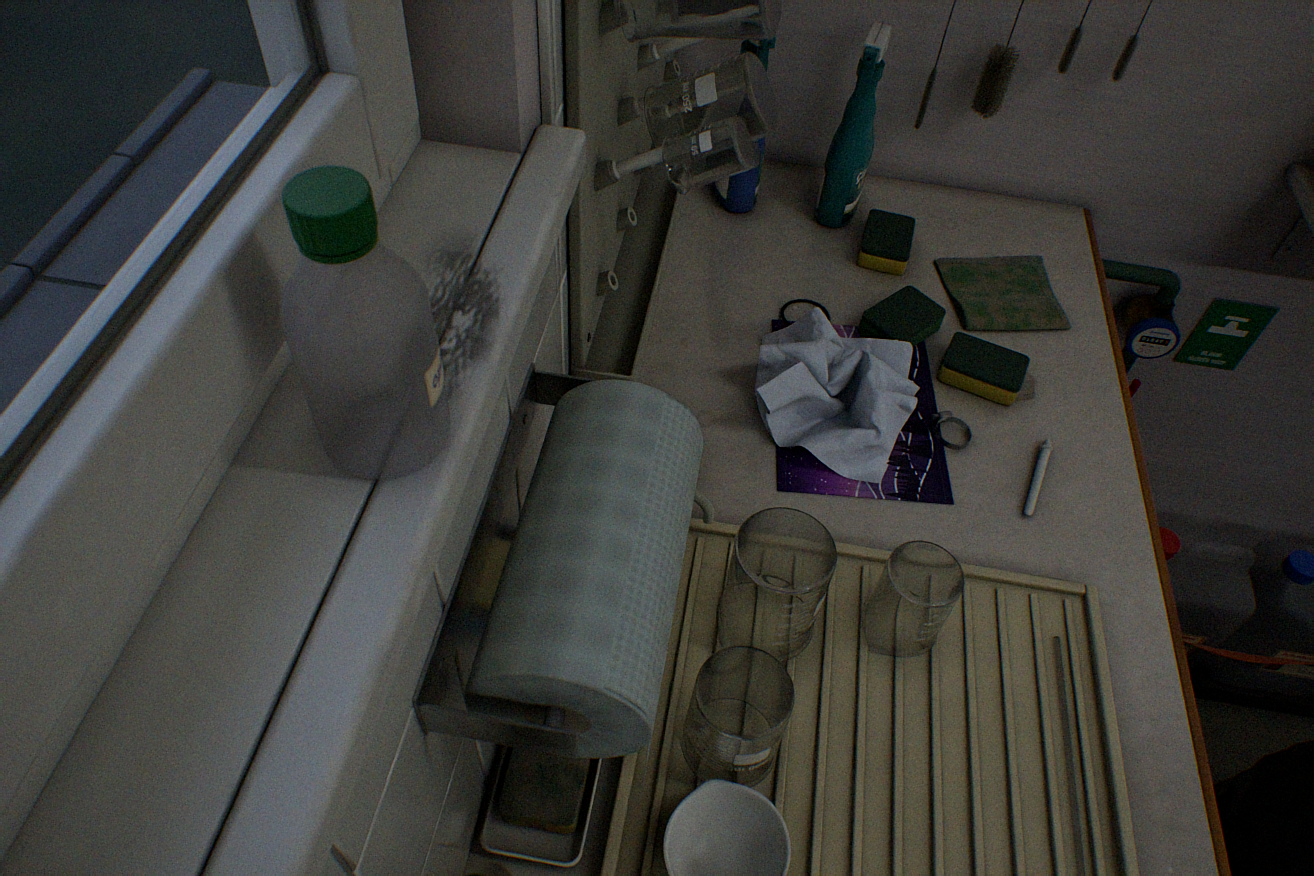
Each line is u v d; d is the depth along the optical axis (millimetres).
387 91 487
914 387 1063
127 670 366
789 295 1233
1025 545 1001
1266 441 1699
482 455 597
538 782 777
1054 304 1232
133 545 332
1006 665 890
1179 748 864
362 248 350
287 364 469
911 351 1137
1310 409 1624
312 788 342
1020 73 1263
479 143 600
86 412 311
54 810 331
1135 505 1043
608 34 713
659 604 579
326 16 433
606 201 837
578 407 658
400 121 512
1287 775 1318
